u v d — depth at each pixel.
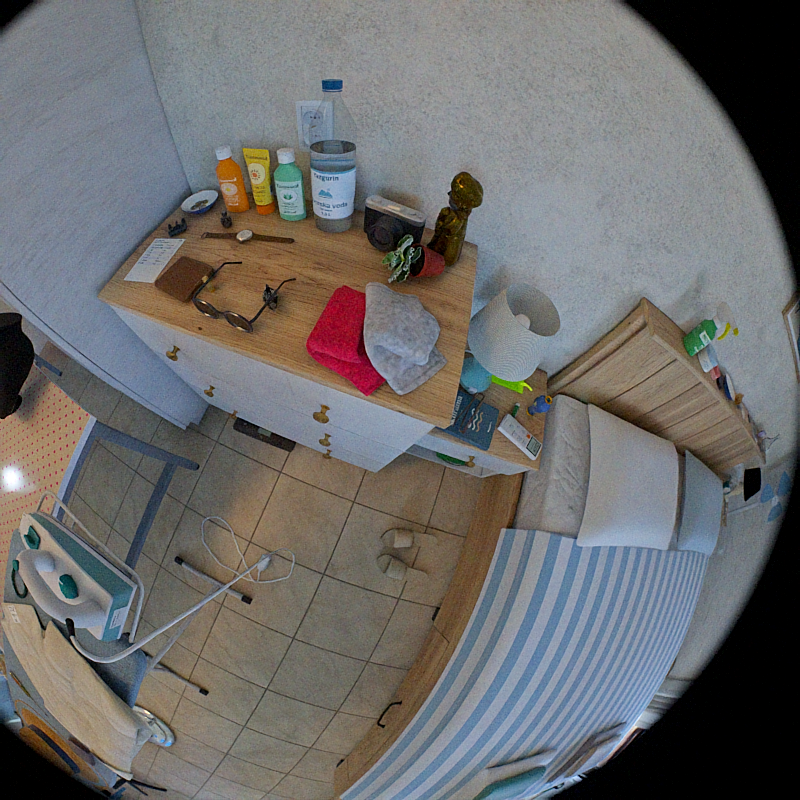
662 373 0.466
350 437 0.716
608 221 0.346
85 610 0.189
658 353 0.437
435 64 0.271
